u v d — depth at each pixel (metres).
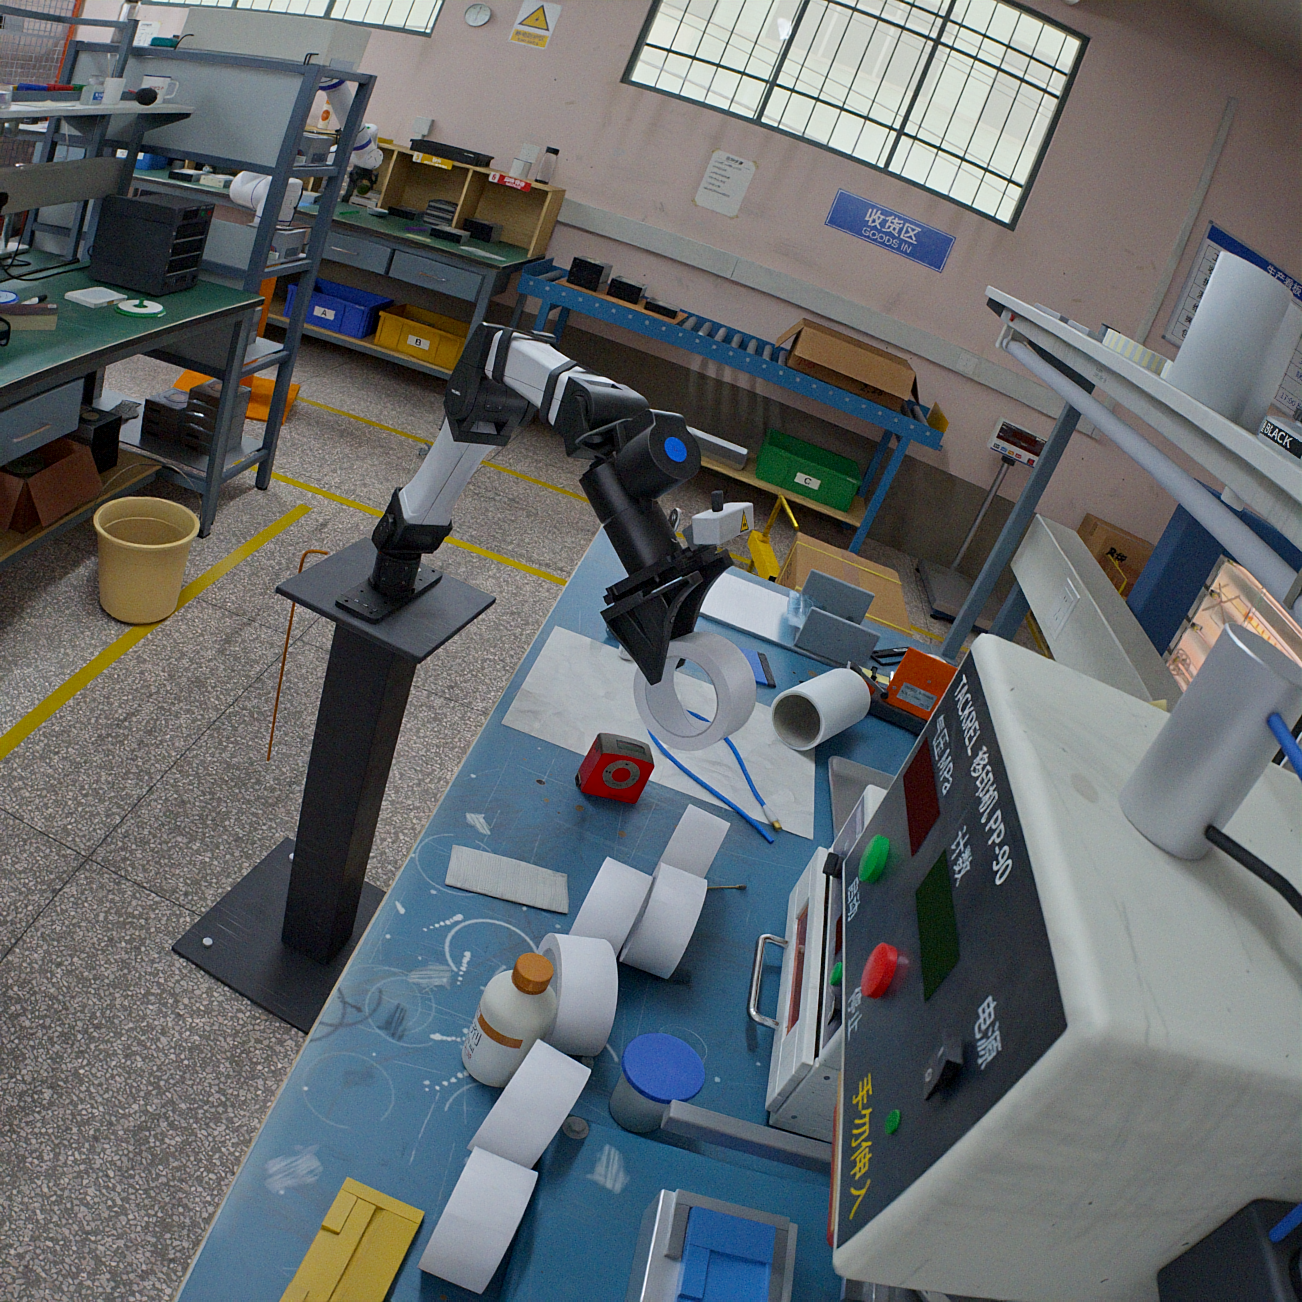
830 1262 0.673
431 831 1.036
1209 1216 0.269
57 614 2.287
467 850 1.027
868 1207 0.305
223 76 2.246
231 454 3.035
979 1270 0.294
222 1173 1.293
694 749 0.936
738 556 4.138
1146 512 4.656
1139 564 4.399
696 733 0.939
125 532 2.418
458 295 3.958
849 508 4.549
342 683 1.424
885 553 4.875
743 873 1.151
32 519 2.230
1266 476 0.556
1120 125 3.758
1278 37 3.136
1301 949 0.298
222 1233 0.580
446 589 1.451
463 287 3.939
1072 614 1.471
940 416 4.296
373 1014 0.811
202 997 1.565
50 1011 1.395
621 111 4.176
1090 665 1.345
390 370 4.804
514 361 1.037
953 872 0.371
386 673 1.392
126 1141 1.262
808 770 1.392
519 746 1.217
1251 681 0.294
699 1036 0.915
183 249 2.256
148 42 4.165
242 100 2.281
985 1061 0.280
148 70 2.244
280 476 3.377
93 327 1.941
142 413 3.092
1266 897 0.323
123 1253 1.091
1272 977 0.276
